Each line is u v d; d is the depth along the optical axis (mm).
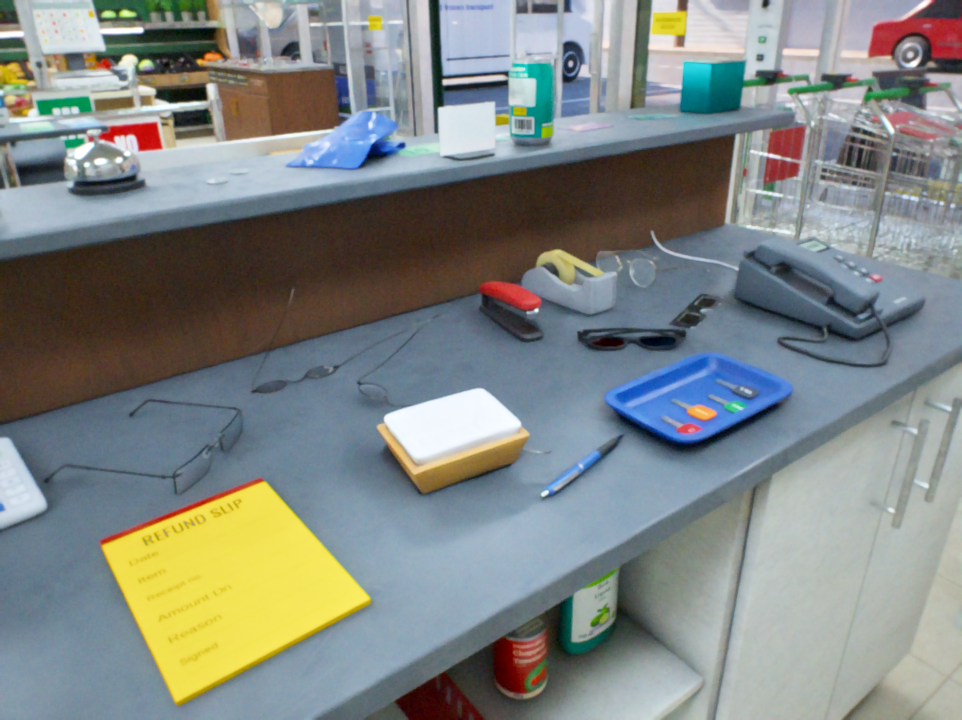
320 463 740
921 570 1291
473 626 542
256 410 841
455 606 559
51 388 841
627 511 660
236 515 657
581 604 953
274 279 959
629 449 753
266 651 516
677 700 931
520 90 1015
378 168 920
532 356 958
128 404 860
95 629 544
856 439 907
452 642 532
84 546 630
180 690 487
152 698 488
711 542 880
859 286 975
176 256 874
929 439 1073
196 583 579
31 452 769
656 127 1190
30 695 492
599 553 611
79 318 833
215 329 934
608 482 701
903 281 1190
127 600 565
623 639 1019
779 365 921
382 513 664
